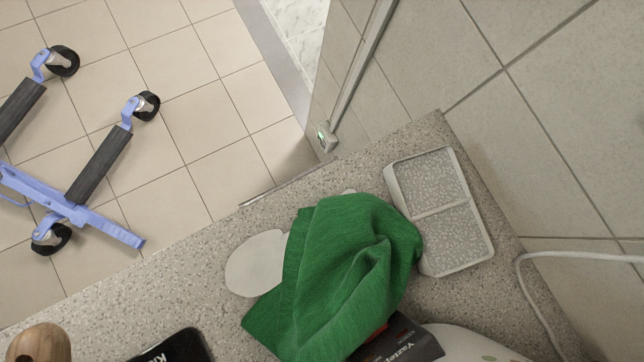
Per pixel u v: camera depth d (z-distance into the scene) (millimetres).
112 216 1185
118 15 1335
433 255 361
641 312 298
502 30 291
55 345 167
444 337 292
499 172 382
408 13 396
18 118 1127
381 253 308
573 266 346
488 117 356
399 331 291
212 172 1253
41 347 163
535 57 275
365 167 402
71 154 1211
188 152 1258
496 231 404
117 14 1335
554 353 383
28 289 1111
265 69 1358
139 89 1285
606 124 249
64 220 1165
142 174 1224
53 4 1314
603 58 230
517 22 275
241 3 1405
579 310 369
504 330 382
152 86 1293
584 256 268
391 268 342
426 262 352
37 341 163
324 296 331
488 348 263
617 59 222
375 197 357
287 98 1344
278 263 365
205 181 1244
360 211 336
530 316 388
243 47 1367
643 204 251
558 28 249
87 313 339
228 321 352
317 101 933
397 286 329
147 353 331
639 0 198
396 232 349
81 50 1290
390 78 506
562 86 266
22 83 1121
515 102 315
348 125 788
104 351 334
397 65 471
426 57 404
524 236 397
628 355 335
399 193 366
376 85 559
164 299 349
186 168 1247
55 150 1207
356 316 288
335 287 331
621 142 245
